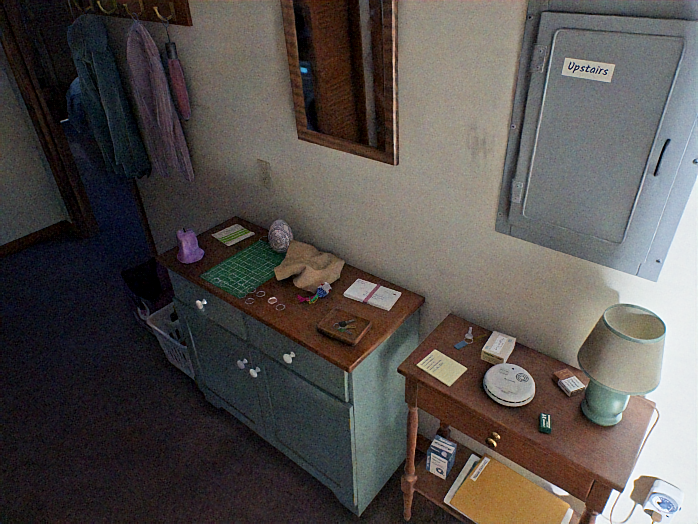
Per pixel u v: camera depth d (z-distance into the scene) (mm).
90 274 3259
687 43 911
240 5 1597
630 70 987
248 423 2094
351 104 1474
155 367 2542
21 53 2954
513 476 1675
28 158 3397
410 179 1483
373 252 1732
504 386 1286
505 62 1150
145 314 2660
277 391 1788
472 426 1341
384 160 1487
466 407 1293
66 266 3348
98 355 2629
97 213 3971
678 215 1062
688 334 1170
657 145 1017
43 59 5581
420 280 1649
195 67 1891
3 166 3296
